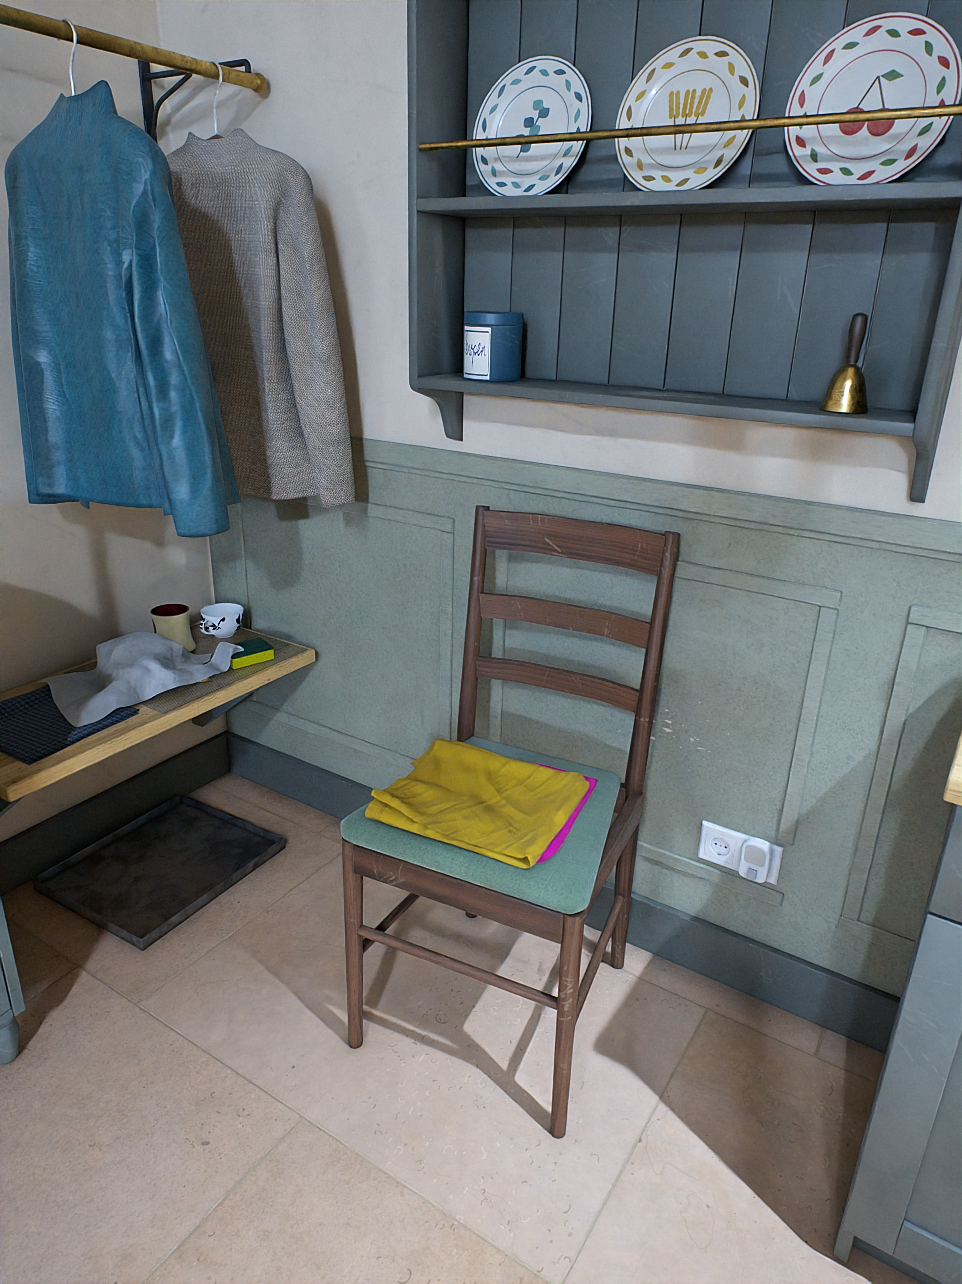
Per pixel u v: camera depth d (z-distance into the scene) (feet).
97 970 5.626
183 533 5.008
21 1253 3.986
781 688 4.888
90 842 6.815
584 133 4.095
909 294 3.959
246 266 5.374
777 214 4.153
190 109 5.931
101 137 4.408
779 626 4.786
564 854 4.307
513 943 5.958
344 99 5.264
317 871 6.637
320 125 5.410
